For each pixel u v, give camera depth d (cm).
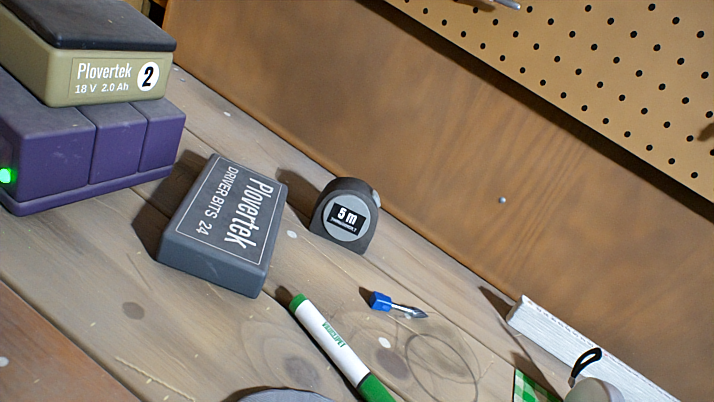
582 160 52.1
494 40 49.8
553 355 54.2
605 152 51.0
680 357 54.4
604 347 57.4
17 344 26.8
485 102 54.1
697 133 45.5
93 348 28.8
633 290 54.1
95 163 36.5
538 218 55.7
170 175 46.6
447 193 59.0
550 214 55.1
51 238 33.8
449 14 50.7
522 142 53.9
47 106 33.7
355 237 49.9
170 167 44.9
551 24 47.4
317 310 38.7
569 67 47.9
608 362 52.1
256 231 40.4
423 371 41.4
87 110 35.7
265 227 41.5
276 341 36.2
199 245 35.7
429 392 39.7
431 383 40.7
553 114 51.8
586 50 46.9
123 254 35.8
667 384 55.9
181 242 35.4
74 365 27.4
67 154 33.7
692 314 52.5
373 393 34.5
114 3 39.9
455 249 60.8
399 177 60.8
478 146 55.9
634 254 52.9
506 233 57.7
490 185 56.7
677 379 55.3
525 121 53.1
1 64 34.7
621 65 46.2
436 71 55.1
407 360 41.5
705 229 49.6
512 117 53.5
